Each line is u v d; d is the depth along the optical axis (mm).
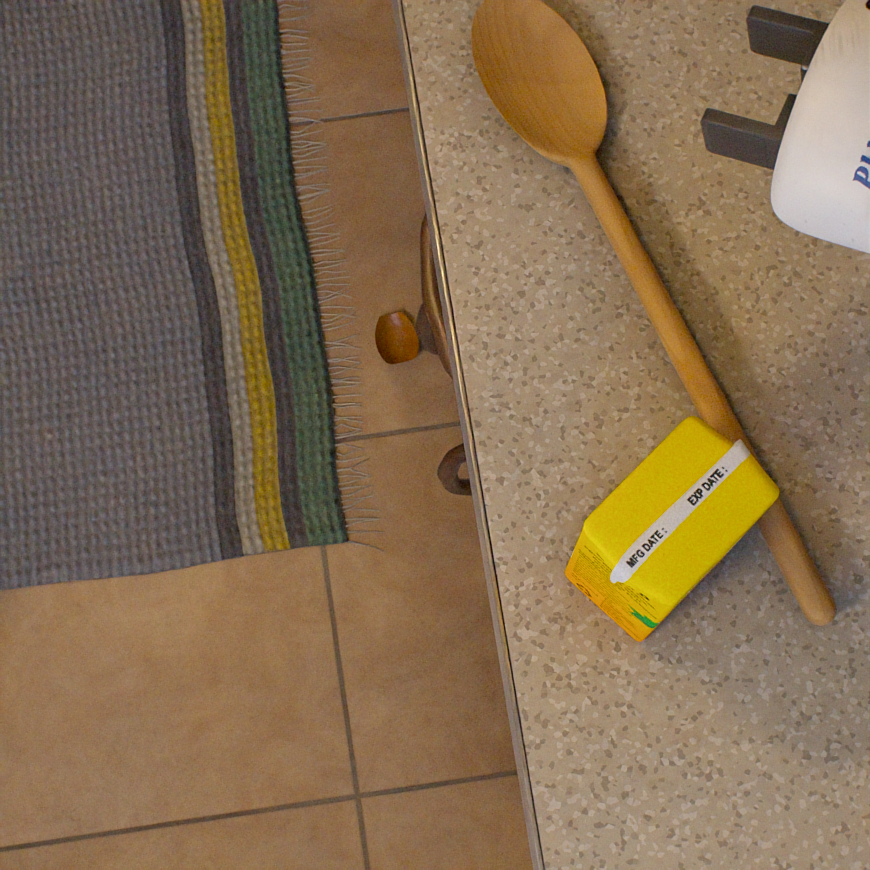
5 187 1601
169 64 1634
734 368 663
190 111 1621
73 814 1457
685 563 537
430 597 1506
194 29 1644
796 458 654
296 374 1553
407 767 1468
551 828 618
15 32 1643
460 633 1498
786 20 452
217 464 1531
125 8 1649
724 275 673
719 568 642
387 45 1646
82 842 1451
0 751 1471
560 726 627
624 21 702
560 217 679
